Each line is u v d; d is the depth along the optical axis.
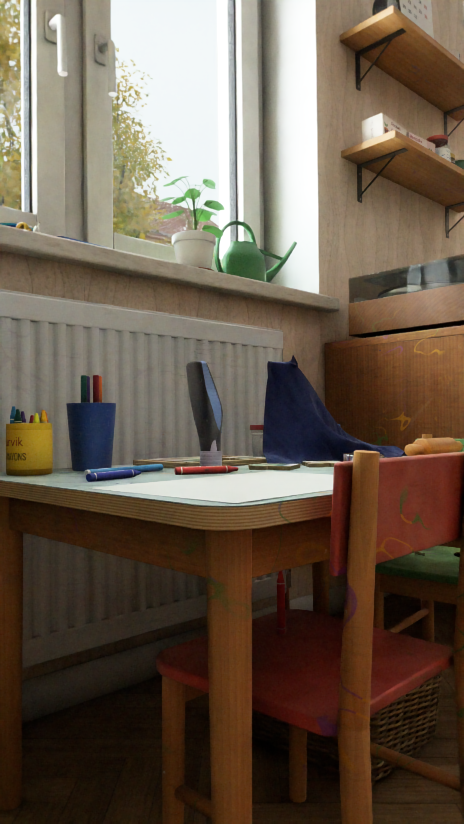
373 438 1.625
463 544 0.713
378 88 1.983
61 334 1.096
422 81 2.062
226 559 0.544
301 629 0.817
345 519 0.552
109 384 1.161
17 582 0.878
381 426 1.608
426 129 2.186
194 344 1.305
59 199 1.408
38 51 1.380
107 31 1.504
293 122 1.824
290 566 0.609
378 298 1.715
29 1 1.394
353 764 0.543
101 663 1.241
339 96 1.840
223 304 1.503
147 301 1.349
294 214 1.820
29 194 1.385
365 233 1.918
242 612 0.548
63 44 1.354
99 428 0.928
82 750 1.028
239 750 0.545
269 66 1.893
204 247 1.471
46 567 1.068
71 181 1.455
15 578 0.875
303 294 1.638
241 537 0.548
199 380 0.882
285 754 1.008
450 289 1.485
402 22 1.758
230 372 1.374
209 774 0.953
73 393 1.112
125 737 1.069
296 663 0.700
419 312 1.543
